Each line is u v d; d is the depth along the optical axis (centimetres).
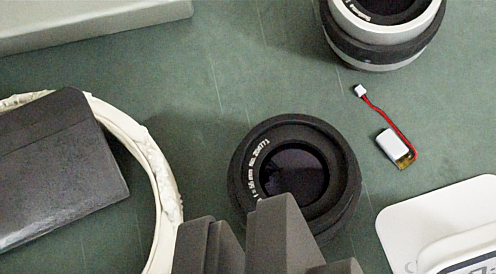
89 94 49.4
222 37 53.0
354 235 48.8
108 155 48.9
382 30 46.6
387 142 50.0
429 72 51.8
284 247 13.2
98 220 49.6
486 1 53.2
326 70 52.1
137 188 50.1
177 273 13.6
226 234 14.5
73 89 48.4
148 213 49.6
